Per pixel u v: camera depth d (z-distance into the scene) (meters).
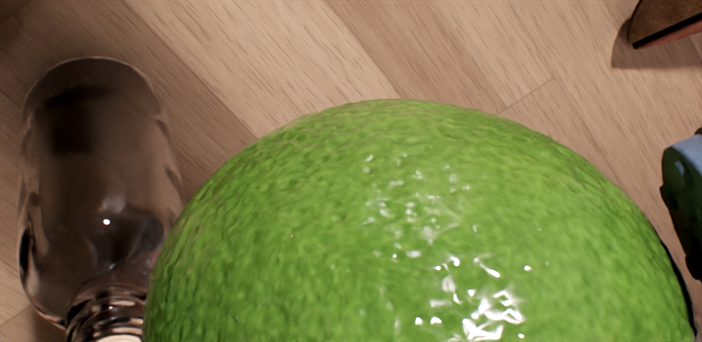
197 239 0.096
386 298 0.081
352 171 0.090
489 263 0.082
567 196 0.088
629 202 0.096
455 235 0.083
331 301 0.082
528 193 0.087
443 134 0.093
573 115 0.328
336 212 0.086
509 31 0.301
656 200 0.363
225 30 0.276
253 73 0.287
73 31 0.265
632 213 0.094
